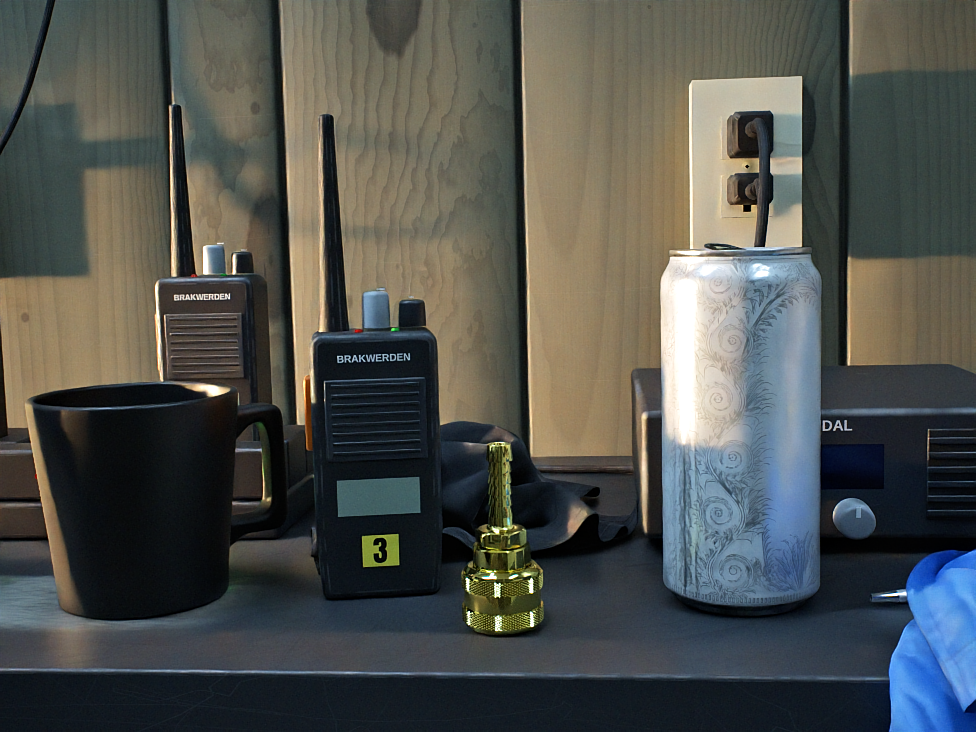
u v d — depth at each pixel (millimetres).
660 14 833
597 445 869
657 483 591
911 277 835
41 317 899
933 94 821
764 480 486
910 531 582
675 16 832
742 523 488
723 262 483
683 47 834
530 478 652
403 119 857
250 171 872
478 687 442
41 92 880
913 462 578
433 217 863
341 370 523
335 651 469
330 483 528
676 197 845
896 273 836
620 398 864
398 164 861
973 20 813
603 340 861
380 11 851
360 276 872
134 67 872
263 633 493
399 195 863
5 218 893
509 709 442
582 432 869
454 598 534
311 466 716
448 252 864
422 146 858
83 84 877
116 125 878
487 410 874
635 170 846
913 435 577
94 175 883
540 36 842
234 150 871
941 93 820
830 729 431
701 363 489
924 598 438
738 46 830
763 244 717
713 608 502
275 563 599
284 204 877
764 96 805
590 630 486
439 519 536
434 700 444
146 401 580
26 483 654
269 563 600
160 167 878
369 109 859
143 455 500
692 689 434
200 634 494
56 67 877
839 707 430
